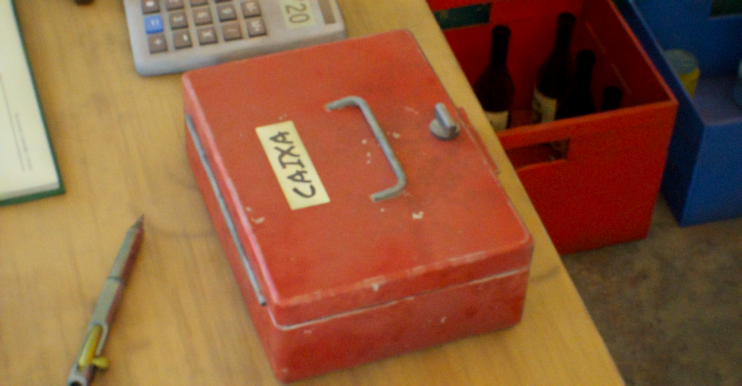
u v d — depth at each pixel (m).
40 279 0.917
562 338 0.902
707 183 2.174
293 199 0.875
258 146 0.905
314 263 0.841
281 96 0.937
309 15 1.075
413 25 1.102
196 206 0.966
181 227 0.953
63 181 0.974
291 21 1.071
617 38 2.168
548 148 2.328
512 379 0.879
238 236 0.878
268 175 0.888
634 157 2.078
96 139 1.005
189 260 0.933
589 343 0.900
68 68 1.055
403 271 0.840
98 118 1.020
